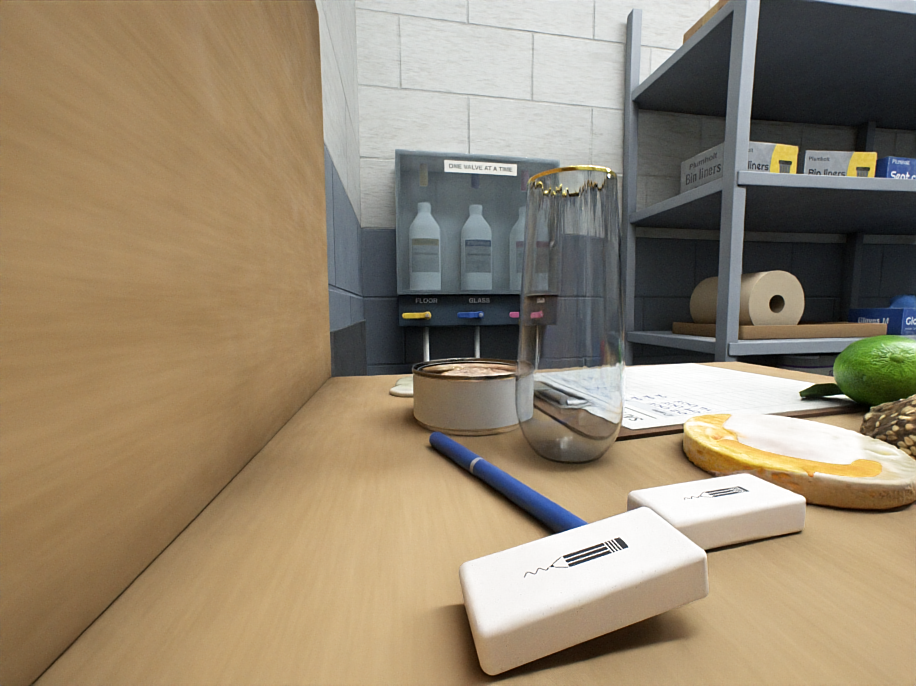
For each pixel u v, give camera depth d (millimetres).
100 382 104
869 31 924
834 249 1438
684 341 1003
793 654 92
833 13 863
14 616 82
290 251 296
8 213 82
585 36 1199
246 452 201
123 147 115
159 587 115
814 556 127
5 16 83
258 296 225
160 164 133
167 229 136
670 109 1249
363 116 1102
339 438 246
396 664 89
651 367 498
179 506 140
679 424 258
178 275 142
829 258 1438
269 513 155
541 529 143
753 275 993
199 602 109
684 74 1063
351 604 107
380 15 1087
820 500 157
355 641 95
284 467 201
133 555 116
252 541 136
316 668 88
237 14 204
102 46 110
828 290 1449
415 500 166
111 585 108
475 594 92
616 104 1236
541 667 88
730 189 846
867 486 152
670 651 92
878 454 176
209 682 86
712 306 1070
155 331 128
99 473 104
